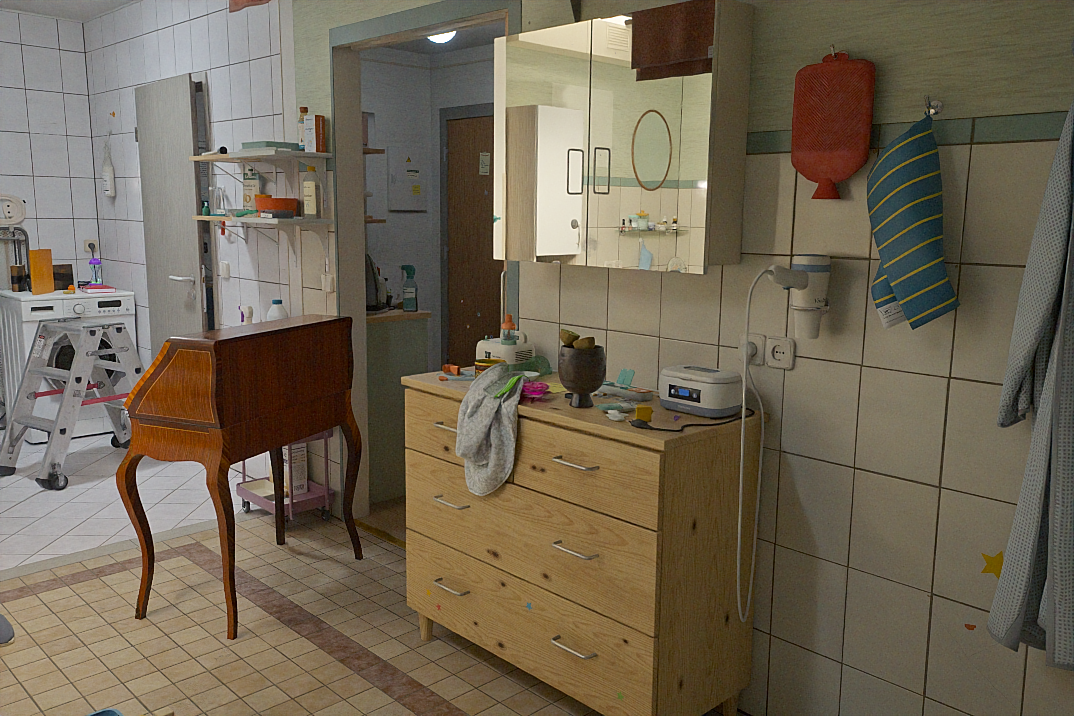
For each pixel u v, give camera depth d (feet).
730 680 7.811
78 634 9.573
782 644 7.821
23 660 9.040
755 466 7.671
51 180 18.255
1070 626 5.609
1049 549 5.638
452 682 8.647
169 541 12.181
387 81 20.712
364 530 12.645
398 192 21.154
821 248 7.172
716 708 8.269
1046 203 5.644
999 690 6.547
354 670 8.855
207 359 9.070
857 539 7.209
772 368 7.603
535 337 9.677
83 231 18.775
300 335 10.263
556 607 7.728
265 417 9.796
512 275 9.824
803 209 7.251
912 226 6.264
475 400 8.003
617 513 7.097
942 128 6.420
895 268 6.357
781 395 7.567
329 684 8.595
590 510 7.324
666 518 6.867
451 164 21.309
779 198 7.394
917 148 6.304
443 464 8.695
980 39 6.189
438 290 22.160
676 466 6.874
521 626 8.093
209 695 8.399
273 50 13.042
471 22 10.315
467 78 20.561
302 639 9.472
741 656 7.892
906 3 6.517
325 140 12.296
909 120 6.579
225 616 9.989
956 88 6.328
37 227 18.188
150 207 16.578
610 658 7.319
